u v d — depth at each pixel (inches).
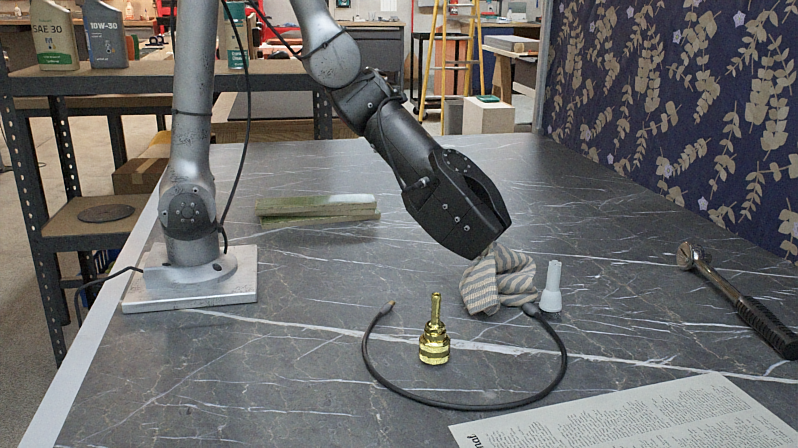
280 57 142.74
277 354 25.21
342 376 23.84
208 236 29.83
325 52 28.28
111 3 284.97
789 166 34.33
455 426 21.14
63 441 20.15
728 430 21.12
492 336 26.78
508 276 29.16
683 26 42.29
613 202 44.35
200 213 27.92
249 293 29.09
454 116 200.21
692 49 41.55
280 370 24.15
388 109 29.61
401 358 25.07
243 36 70.87
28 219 68.76
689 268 33.08
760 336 27.07
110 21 68.83
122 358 24.75
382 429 20.98
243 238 36.90
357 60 28.95
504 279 29.09
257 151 56.81
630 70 48.83
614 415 21.81
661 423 21.43
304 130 91.65
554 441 20.50
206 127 28.45
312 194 45.06
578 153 57.89
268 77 68.54
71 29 67.55
